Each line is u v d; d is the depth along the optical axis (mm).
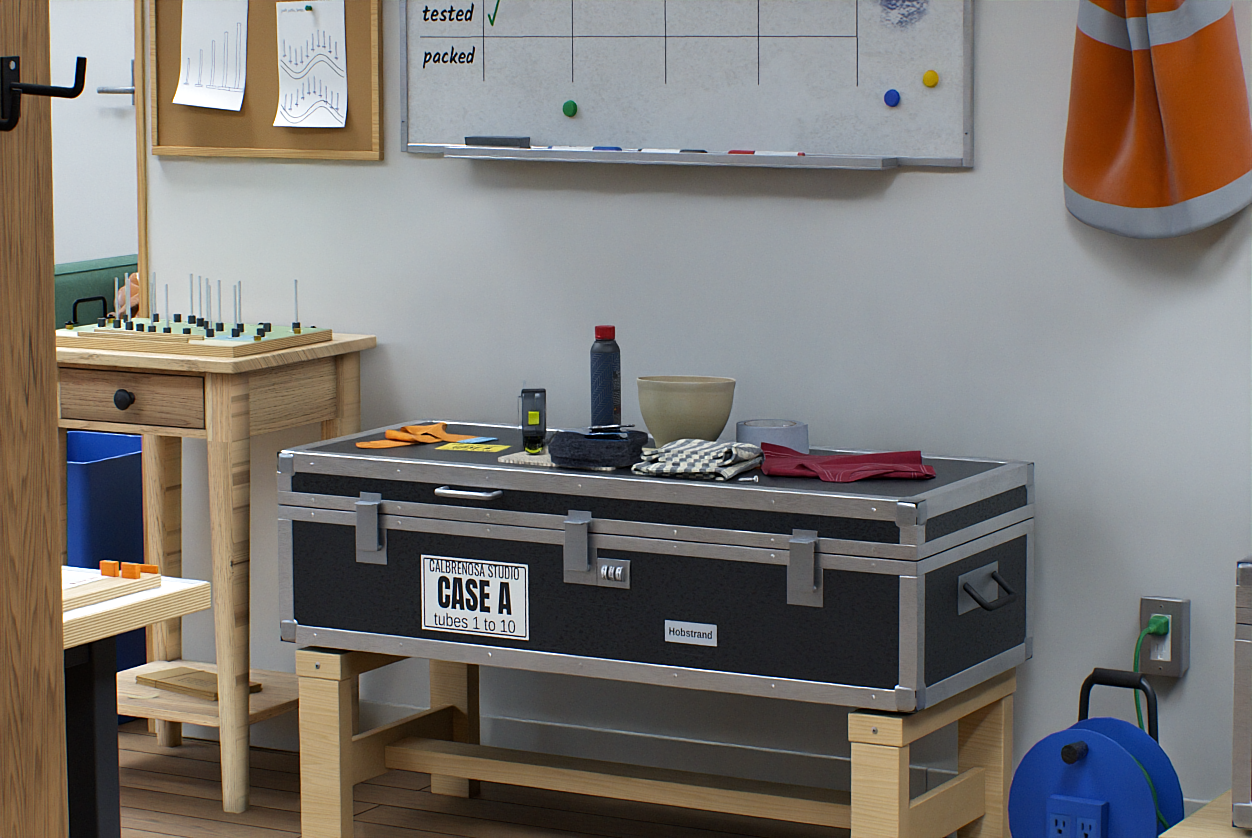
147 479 6260
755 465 5320
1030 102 5432
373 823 5746
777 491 5102
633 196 5805
